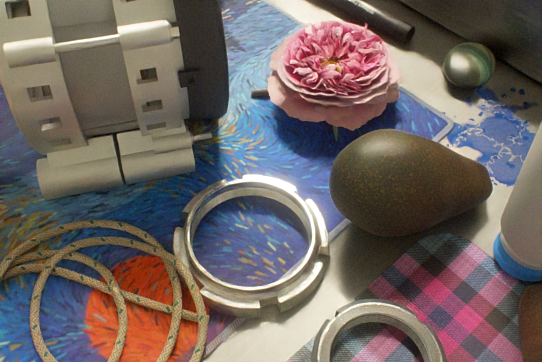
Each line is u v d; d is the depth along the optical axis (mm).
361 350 363
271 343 366
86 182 407
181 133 408
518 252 369
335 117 438
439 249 404
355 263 399
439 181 370
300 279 378
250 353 363
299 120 468
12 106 349
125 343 362
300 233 410
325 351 350
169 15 353
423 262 398
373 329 371
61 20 341
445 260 400
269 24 532
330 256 402
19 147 446
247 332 370
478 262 399
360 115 448
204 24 356
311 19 540
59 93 350
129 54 348
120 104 374
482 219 422
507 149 458
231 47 514
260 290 367
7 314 371
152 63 354
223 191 413
